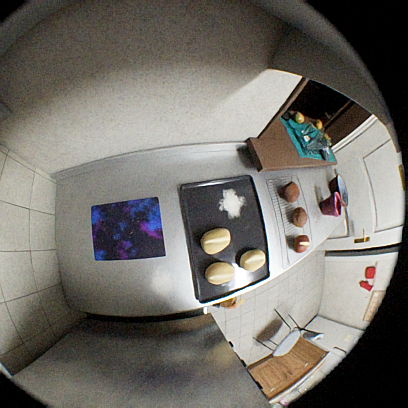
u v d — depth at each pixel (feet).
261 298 3.427
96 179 1.619
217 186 1.567
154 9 0.215
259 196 1.544
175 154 1.672
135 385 0.284
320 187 1.580
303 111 6.573
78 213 1.504
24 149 0.869
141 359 0.600
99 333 0.936
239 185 1.570
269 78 0.613
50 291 1.014
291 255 1.308
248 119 1.165
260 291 3.519
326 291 2.571
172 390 0.245
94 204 1.534
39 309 0.704
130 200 1.531
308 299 2.980
